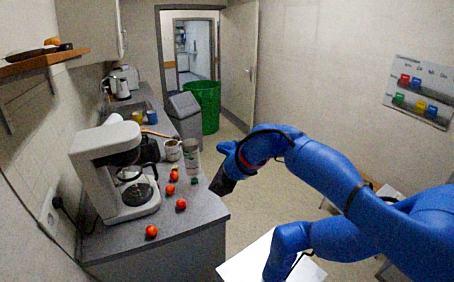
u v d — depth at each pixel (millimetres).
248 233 1561
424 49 871
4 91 321
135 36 2506
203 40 5581
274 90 2488
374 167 1447
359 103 1473
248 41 2418
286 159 310
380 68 1217
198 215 705
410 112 1072
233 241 1494
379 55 1192
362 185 190
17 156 342
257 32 2244
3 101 315
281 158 2536
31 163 402
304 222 486
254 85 2596
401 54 1025
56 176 540
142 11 2379
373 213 165
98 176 537
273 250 512
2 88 313
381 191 1225
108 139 531
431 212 121
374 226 164
